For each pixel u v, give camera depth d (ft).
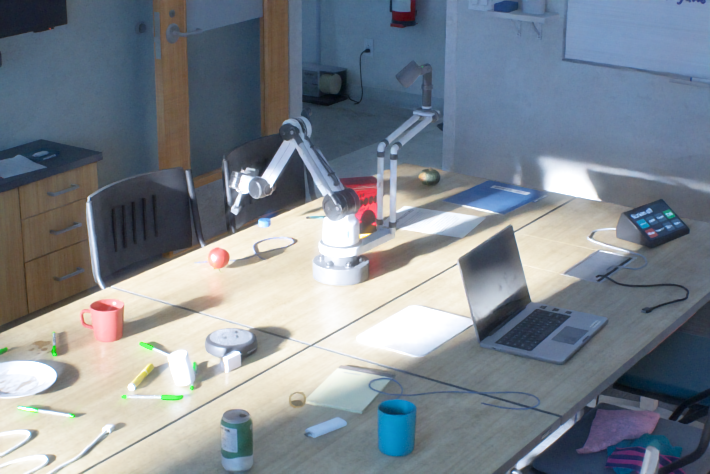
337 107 28.874
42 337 11.331
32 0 17.381
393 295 12.269
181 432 9.761
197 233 14.717
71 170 17.410
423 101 13.338
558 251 13.380
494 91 19.687
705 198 18.279
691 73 17.853
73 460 9.323
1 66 17.512
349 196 12.396
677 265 13.028
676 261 13.131
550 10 18.821
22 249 16.968
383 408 9.546
